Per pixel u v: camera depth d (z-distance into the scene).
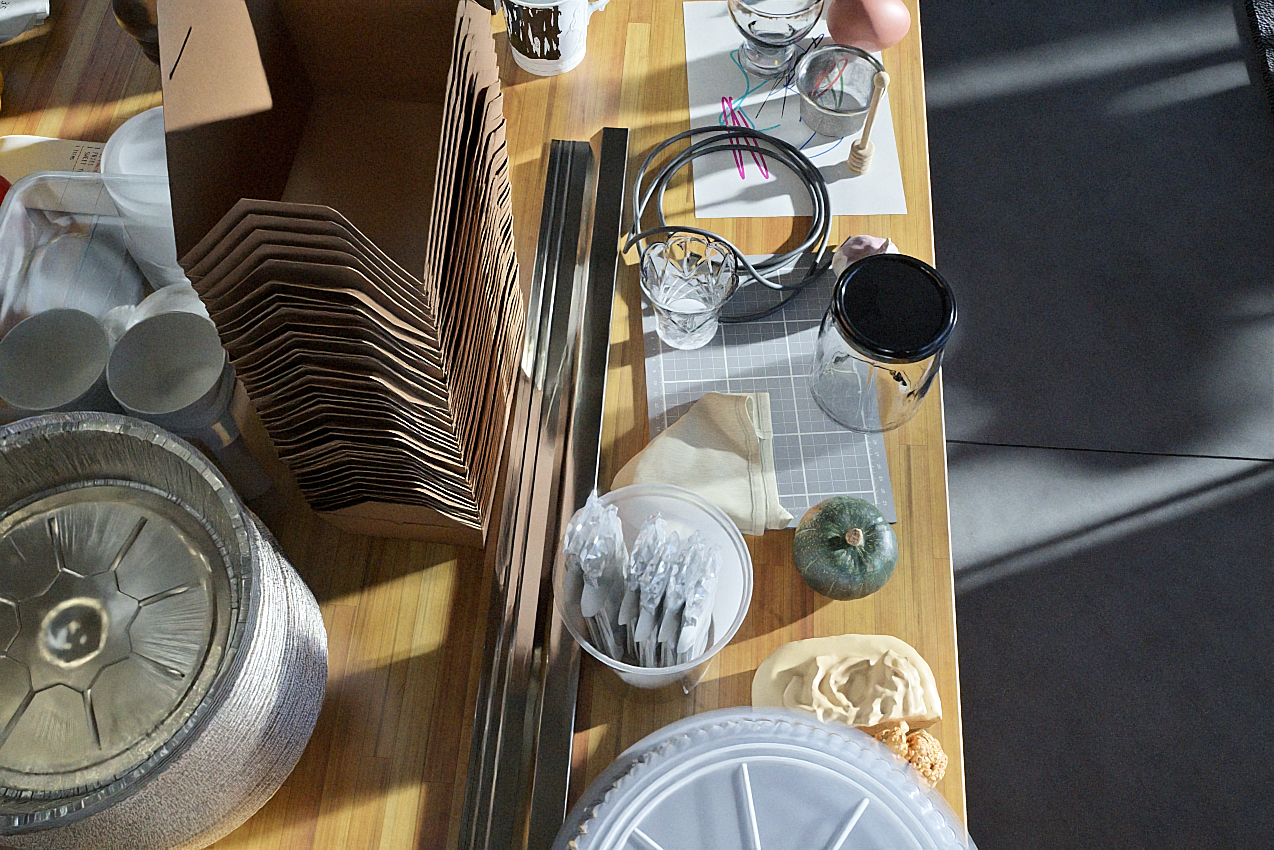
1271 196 2.302
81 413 0.654
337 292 0.521
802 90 0.976
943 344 0.770
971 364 2.128
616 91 1.033
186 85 0.534
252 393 0.638
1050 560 1.953
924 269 0.792
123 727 0.616
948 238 2.258
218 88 0.561
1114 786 1.783
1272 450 2.045
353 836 0.744
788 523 0.827
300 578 0.747
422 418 0.634
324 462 0.686
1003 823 1.759
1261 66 2.458
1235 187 2.313
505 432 0.868
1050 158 2.348
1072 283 2.209
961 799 0.753
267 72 0.608
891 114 1.019
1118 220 2.276
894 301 0.780
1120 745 1.811
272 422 0.669
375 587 0.821
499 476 0.861
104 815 0.575
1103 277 2.215
